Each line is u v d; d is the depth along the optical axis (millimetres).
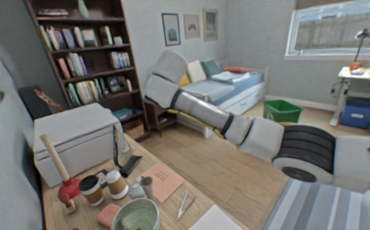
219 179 1648
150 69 517
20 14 1504
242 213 1312
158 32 2520
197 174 1738
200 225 499
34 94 1466
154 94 382
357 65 2156
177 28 2736
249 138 333
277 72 3192
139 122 2494
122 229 478
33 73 1662
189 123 2577
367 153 254
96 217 557
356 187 267
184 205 567
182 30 2828
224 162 1865
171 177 687
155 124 2387
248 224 1231
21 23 1522
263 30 3116
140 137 2393
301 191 1433
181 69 403
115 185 583
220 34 3565
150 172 726
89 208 591
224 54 3847
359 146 266
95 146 770
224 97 2465
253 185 1544
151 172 725
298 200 1360
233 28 3525
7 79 1256
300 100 3067
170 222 518
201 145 2207
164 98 378
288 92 3173
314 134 300
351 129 2215
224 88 2433
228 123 357
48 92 1781
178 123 2869
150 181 549
